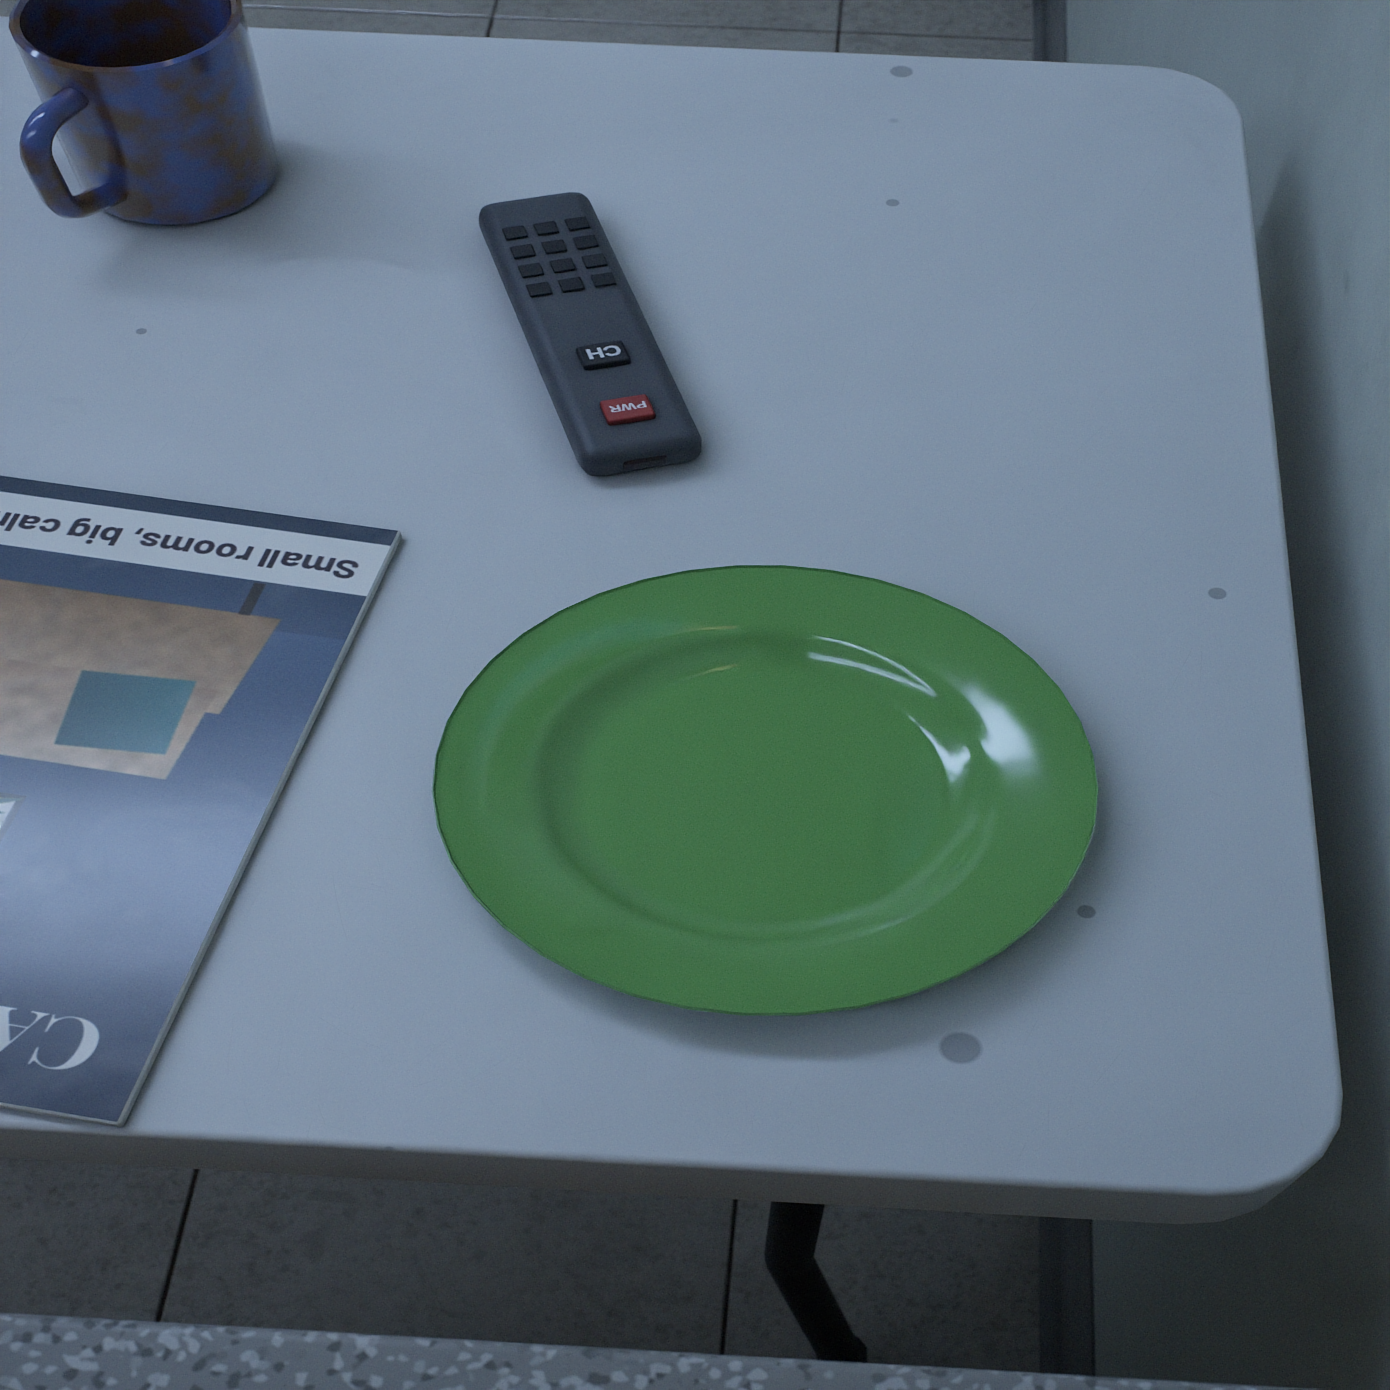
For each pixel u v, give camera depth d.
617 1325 1.265
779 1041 0.614
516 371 0.783
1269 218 0.962
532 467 0.753
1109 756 0.678
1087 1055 0.613
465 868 0.629
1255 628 0.712
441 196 0.843
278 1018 0.617
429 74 0.891
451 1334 1.261
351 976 0.626
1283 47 0.963
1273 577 0.726
